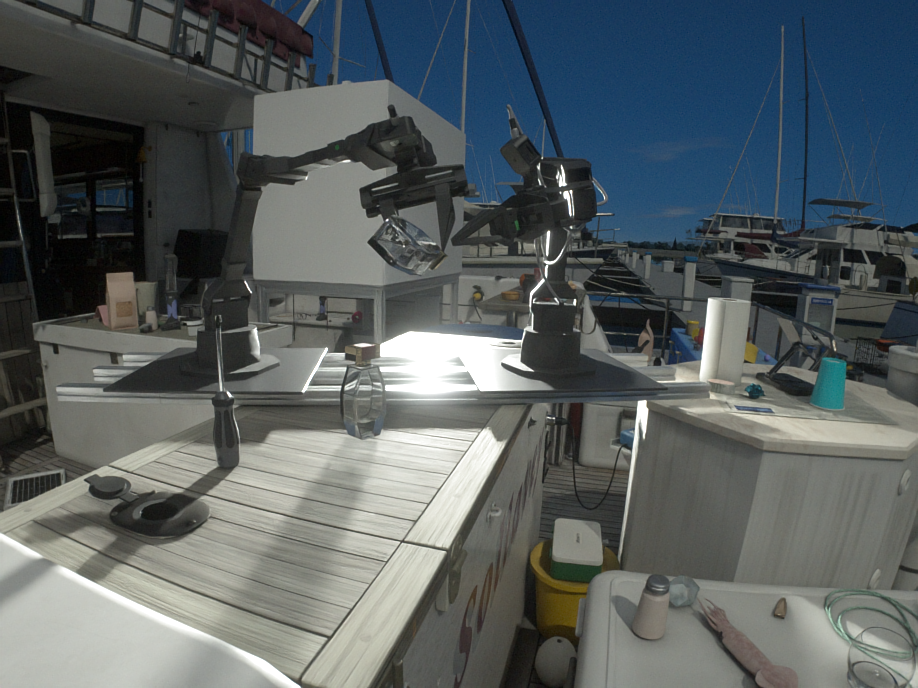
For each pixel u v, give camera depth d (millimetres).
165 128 3470
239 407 914
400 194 706
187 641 305
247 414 879
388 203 697
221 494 594
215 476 639
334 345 4052
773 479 949
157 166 3455
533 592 1643
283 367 1069
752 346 2549
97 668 265
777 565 972
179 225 3748
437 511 586
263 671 299
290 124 2382
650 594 785
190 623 372
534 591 1648
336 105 2300
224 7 2552
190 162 3772
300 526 538
